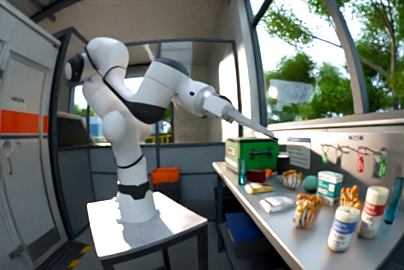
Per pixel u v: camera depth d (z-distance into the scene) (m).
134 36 3.087
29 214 0.663
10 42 0.413
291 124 1.006
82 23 2.119
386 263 0.130
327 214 0.309
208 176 1.832
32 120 0.843
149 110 0.376
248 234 0.798
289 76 10.400
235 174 0.851
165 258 0.780
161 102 0.388
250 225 0.896
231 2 1.746
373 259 0.098
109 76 0.407
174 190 1.423
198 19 2.717
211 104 0.374
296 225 0.292
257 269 0.642
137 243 0.366
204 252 0.512
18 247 0.388
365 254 0.122
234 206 1.364
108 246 0.326
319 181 0.402
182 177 1.809
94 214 0.492
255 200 0.487
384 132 0.258
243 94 1.712
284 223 0.322
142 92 0.371
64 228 1.066
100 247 0.313
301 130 0.767
